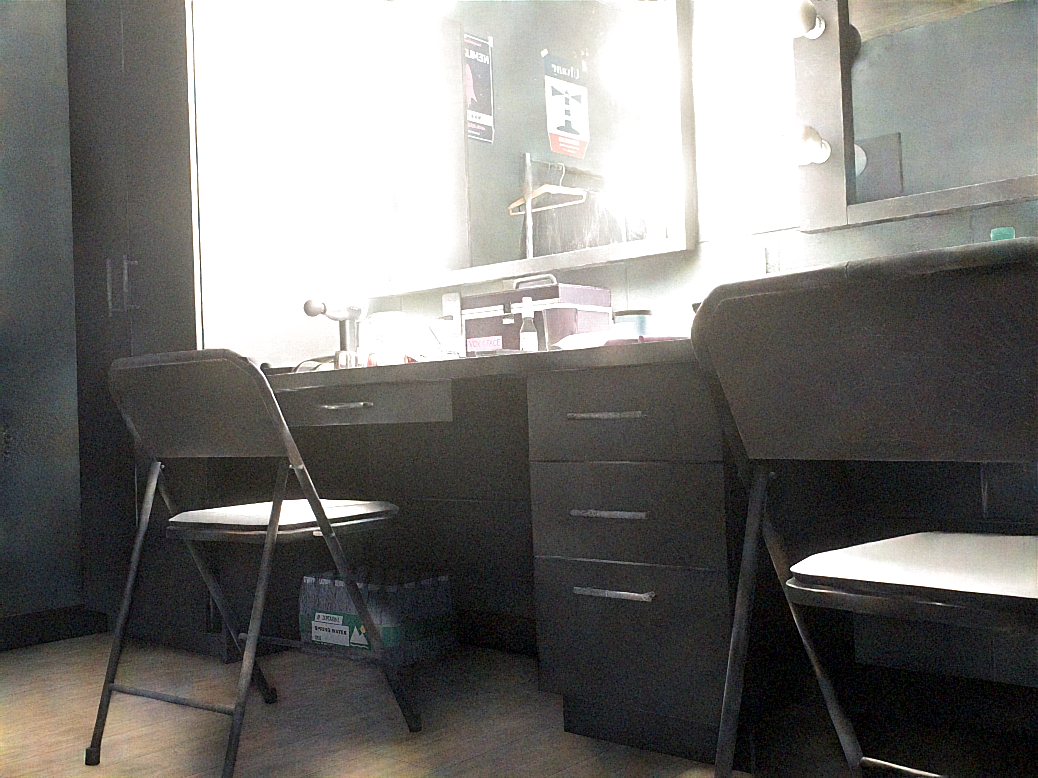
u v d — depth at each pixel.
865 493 2.159
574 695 2.003
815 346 1.084
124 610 2.074
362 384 2.416
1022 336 0.934
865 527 2.159
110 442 3.129
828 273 1.024
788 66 2.263
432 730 2.145
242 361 1.850
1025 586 1.003
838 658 2.076
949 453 1.039
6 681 2.701
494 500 2.854
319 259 3.126
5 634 3.079
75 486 3.257
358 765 1.946
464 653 2.823
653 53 2.355
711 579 1.799
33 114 3.206
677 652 1.847
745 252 2.328
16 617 3.104
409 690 2.464
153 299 2.955
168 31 2.886
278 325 3.006
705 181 2.403
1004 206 1.973
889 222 2.119
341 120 3.210
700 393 1.810
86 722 2.297
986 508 2.000
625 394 1.916
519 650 2.794
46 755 2.076
